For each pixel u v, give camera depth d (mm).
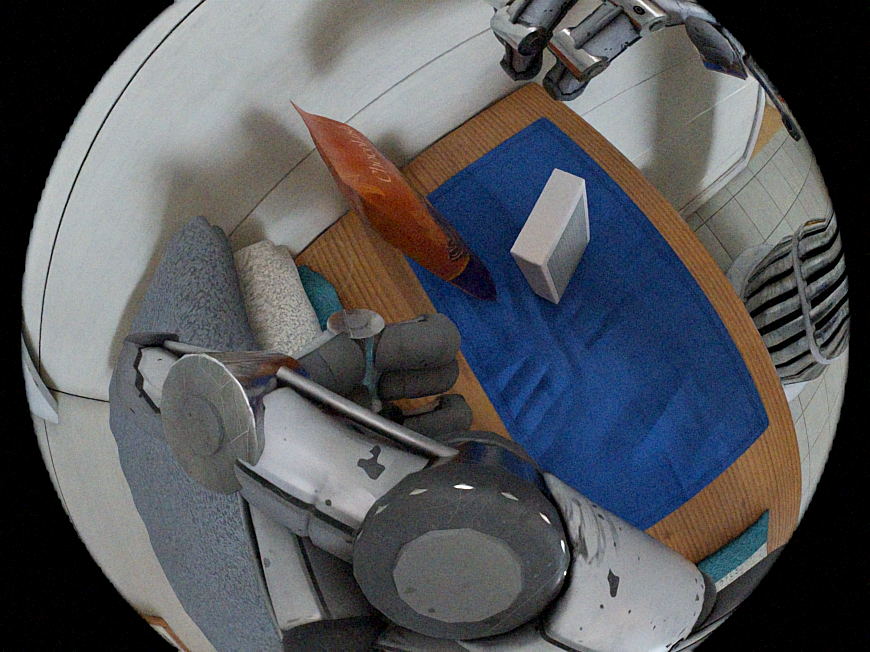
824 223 258
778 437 177
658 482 220
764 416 189
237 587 140
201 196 263
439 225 184
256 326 237
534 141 308
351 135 156
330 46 210
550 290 240
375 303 342
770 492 167
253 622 132
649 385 239
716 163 782
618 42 75
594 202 278
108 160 164
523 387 276
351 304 352
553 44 88
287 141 270
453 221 325
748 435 194
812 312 352
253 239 344
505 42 101
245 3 134
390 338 101
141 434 195
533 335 280
